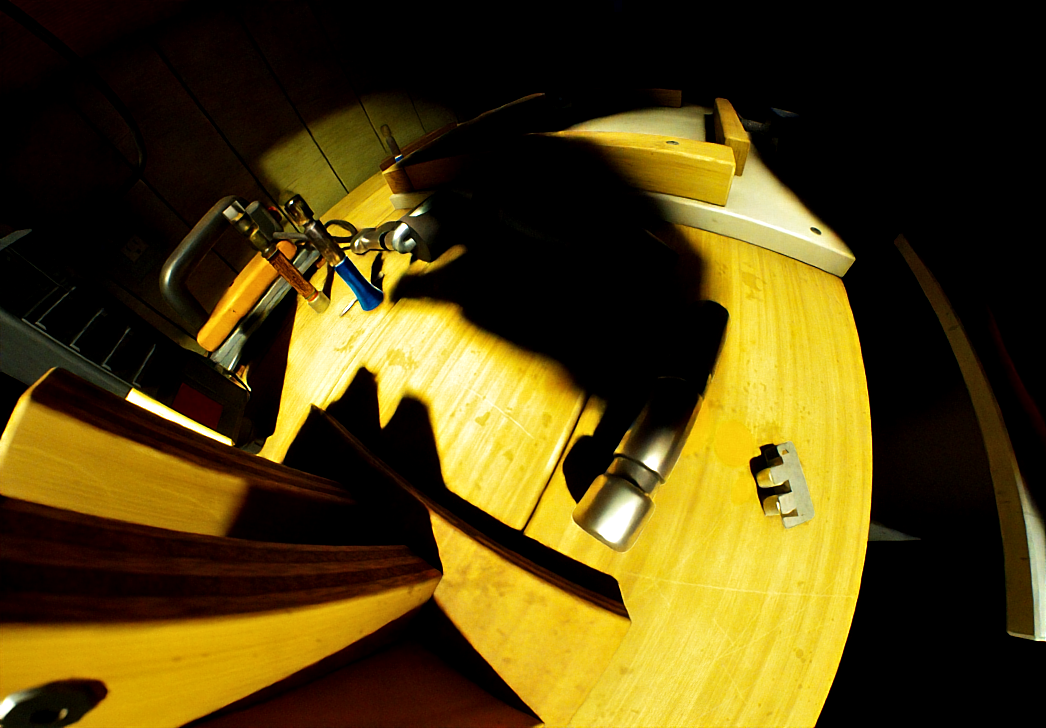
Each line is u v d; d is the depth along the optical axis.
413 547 0.077
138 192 0.131
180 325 0.245
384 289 0.183
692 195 0.132
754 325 0.106
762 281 0.116
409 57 0.365
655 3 1.599
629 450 0.066
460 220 0.173
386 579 0.050
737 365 0.099
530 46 0.609
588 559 0.080
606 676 0.057
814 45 0.767
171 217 0.184
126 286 0.157
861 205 0.138
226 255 0.283
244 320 0.195
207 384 0.098
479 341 0.136
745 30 0.387
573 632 0.056
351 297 0.192
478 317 0.145
